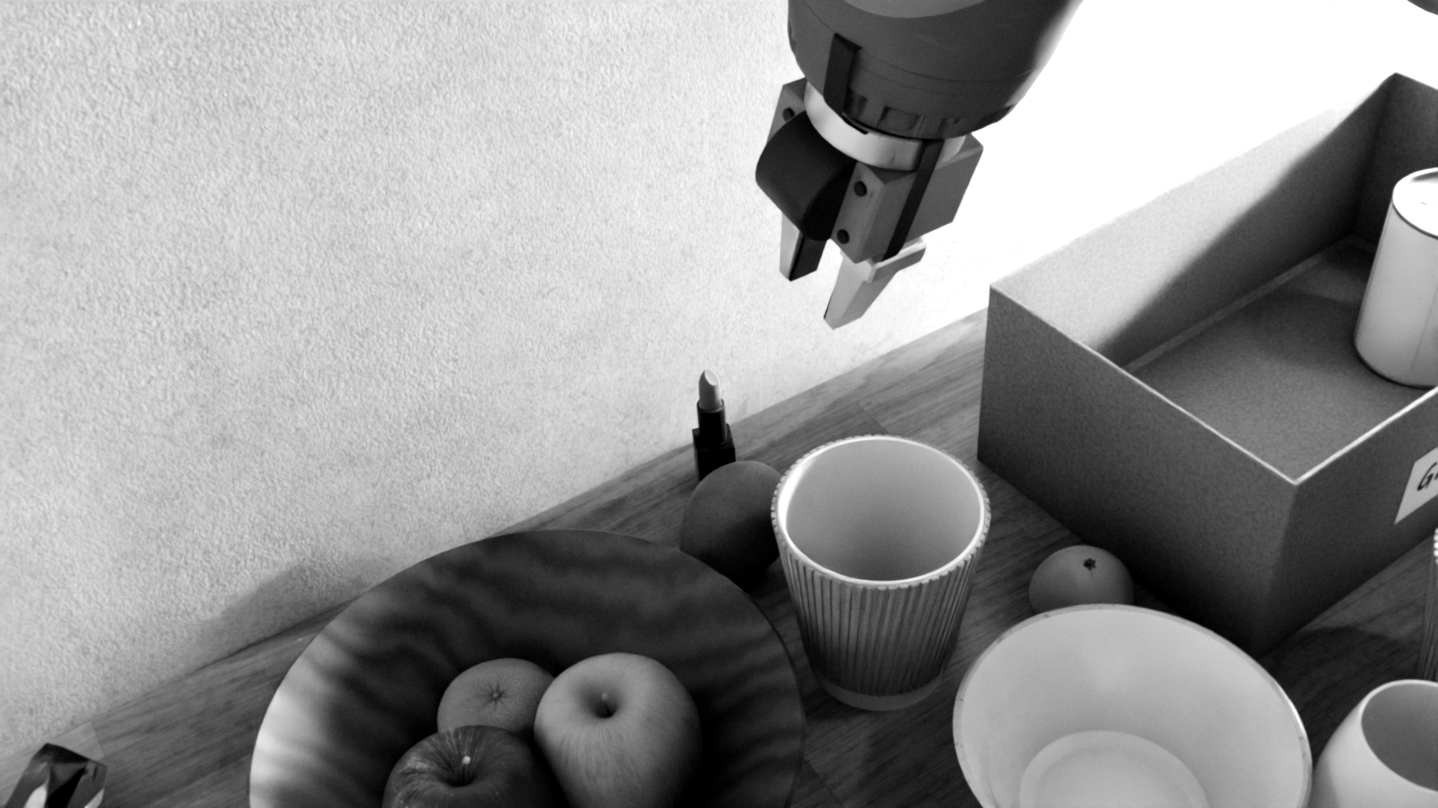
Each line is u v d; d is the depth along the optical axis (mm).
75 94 629
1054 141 974
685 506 897
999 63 534
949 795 740
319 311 747
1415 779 714
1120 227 872
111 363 703
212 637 824
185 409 737
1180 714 734
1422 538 841
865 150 588
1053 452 844
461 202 756
